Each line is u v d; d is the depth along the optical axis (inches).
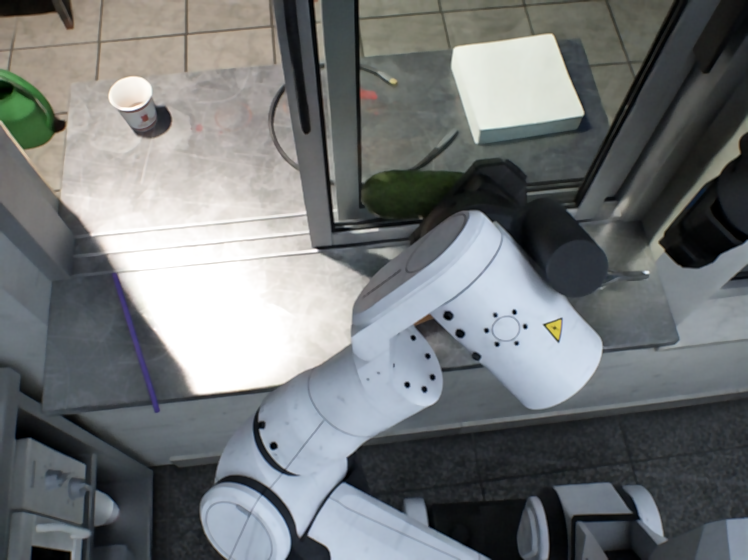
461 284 15.06
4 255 31.82
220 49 94.12
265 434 19.79
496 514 60.95
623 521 42.65
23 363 40.01
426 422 66.64
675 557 22.85
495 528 60.43
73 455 52.47
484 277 15.07
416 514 61.12
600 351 16.30
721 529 21.97
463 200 19.66
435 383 18.58
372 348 16.65
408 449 70.84
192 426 57.45
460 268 14.95
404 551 20.36
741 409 72.94
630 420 72.34
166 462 69.03
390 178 26.37
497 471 69.95
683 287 41.89
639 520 41.74
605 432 71.77
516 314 15.27
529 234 16.87
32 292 34.38
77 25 95.88
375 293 16.78
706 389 68.99
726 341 52.54
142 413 52.23
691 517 68.12
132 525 62.48
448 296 15.24
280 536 19.48
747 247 37.53
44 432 45.86
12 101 80.64
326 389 18.48
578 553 41.72
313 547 20.29
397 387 17.32
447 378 53.57
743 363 61.17
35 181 36.14
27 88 79.26
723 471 70.10
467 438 71.39
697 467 70.26
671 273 39.58
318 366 19.56
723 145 30.09
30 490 42.07
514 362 15.79
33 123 83.57
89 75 91.97
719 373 63.45
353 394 17.88
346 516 20.99
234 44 94.53
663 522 67.90
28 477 42.01
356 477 23.12
